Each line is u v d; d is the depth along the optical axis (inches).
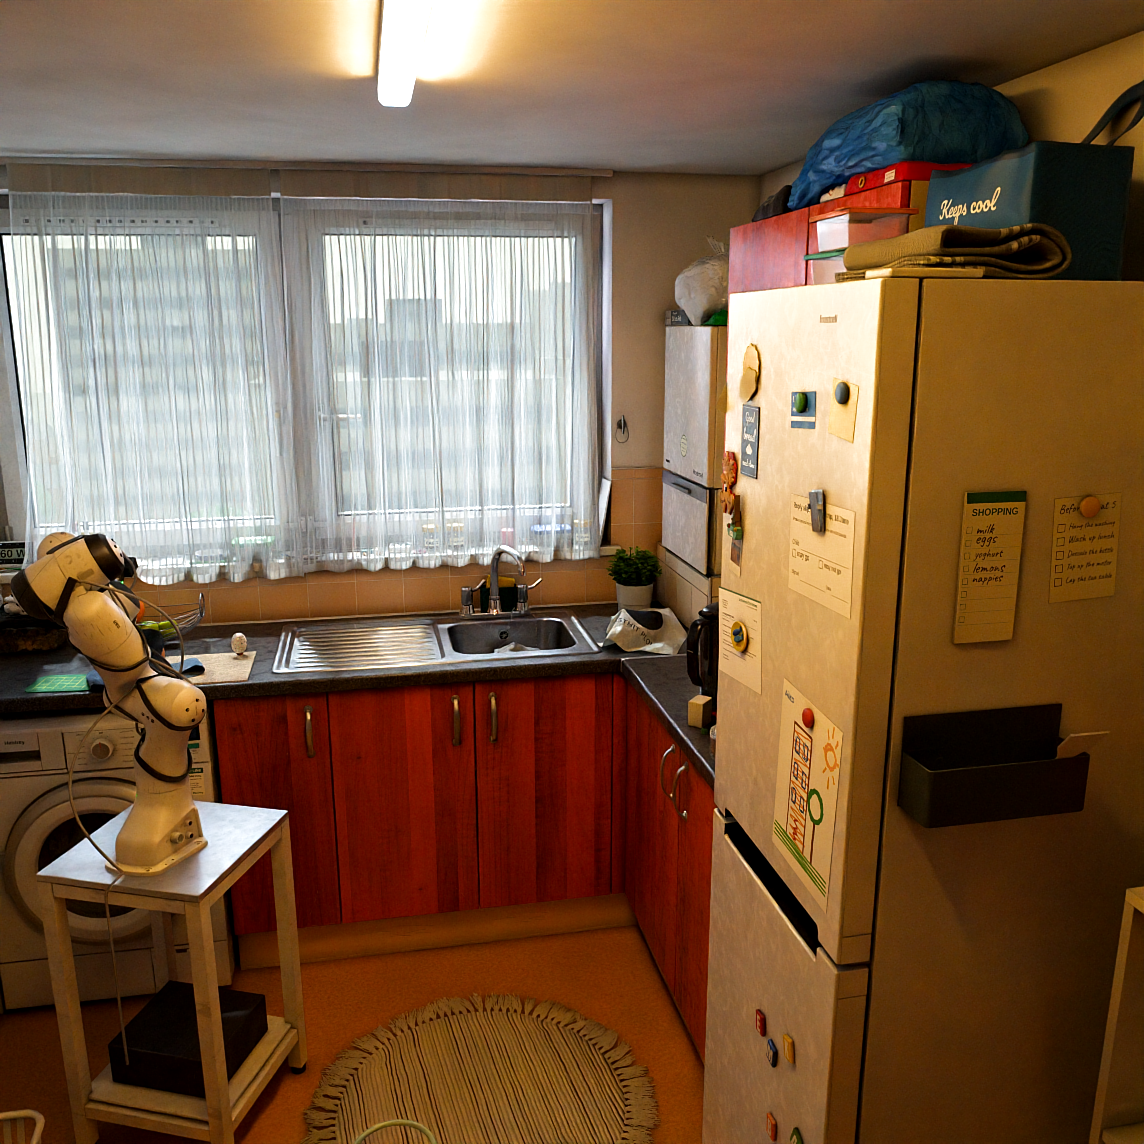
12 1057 101.83
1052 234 52.25
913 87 71.97
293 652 116.79
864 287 51.41
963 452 52.65
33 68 73.21
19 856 102.61
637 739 111.64
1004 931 60.28
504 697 112.59
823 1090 60.96
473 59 72.27
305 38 66.68
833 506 56.05
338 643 120.03
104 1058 101.82
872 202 75.57
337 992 112.34
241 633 123.20
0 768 101.87
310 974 115.51
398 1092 97.12
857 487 53.24
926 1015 60.55
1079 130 71.19
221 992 96.80
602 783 117.31
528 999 110.68
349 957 118.54
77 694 102.64
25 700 101.61
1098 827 59.92
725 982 78.11
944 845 58.00
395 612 131.04
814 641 59.40
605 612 131.82
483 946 120.82
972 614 54.65
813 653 59.61
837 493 55.56
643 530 135.12
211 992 82.54
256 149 107.30
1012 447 53.14
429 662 111.57
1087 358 52.84
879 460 51.88
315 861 112.57
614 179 124.55
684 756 94.66
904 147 72.35
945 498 53.04
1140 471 55.00
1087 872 60.52
